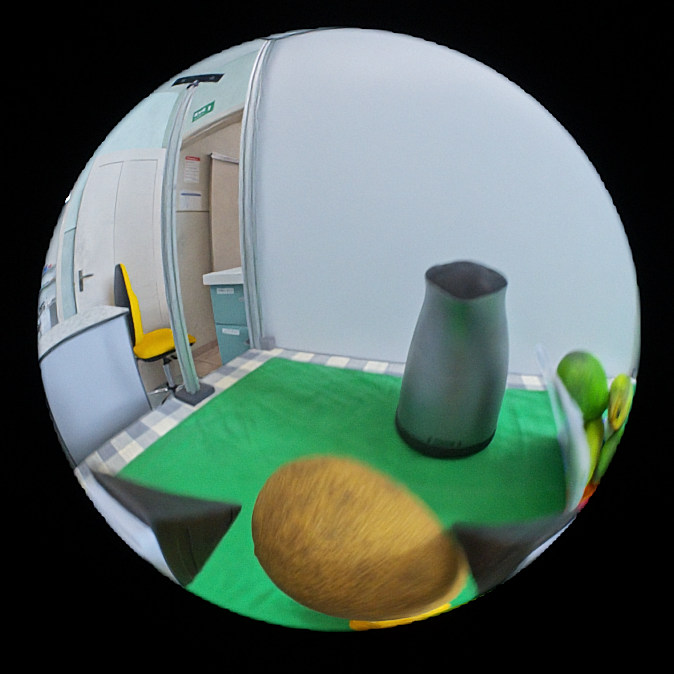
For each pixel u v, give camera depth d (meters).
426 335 0.284
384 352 0.556
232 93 1.154
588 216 0.295
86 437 0.376
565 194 0.310
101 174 0.895
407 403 0.306
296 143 0.476
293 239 0.550
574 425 0.186
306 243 0.542
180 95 1.247
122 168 1.089
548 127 0.245
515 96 0.243
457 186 0.404
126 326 0.544
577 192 0.289
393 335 0.538
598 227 0.287
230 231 2.629
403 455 0.297
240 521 0.201
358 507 0.073
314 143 0.464
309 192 0.504
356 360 0.571
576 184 0.282
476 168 0.377
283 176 0.511
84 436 0.368
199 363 2.272
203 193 2.195
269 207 0.545
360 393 0.443
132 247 1.458
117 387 0.518
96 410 0.437
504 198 0.377
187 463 0.270
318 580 0.051
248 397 0.433
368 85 0.375
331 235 0.519
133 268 1.496
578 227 0.320
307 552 0.059
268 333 0.648
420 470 0.270
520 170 0.341
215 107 1.228
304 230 0.535
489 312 0.239
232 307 0.957
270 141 0.491
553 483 0.188
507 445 0.282
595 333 0.361
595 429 0.146
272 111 0.461
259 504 0.084
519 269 0.408
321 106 0.427
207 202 2.279
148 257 1.624
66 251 0.874
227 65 1.030
